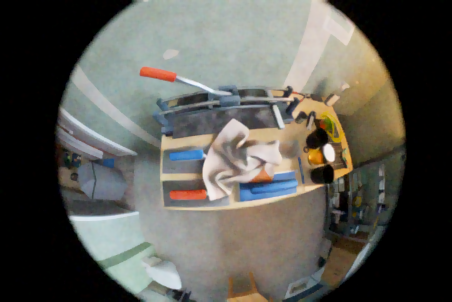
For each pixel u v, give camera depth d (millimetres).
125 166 1176
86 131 359
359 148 673
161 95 472
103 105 323
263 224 982
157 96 470
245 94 474
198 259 824
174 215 1011
